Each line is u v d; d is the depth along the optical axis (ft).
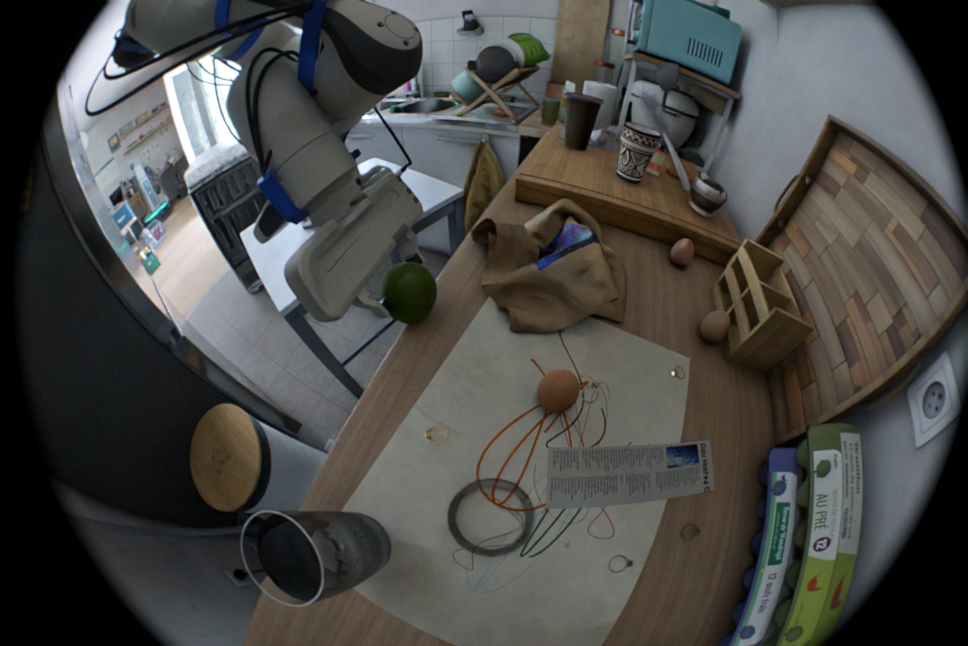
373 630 0.364
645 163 1.645
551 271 1.110
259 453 1.448
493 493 0.738
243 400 2.148
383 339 4.491
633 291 1.321
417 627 0.401
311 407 3.576
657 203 1.628
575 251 1.095
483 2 3.234
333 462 0.751
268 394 3.582
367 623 0.379
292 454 1.950
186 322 2.162
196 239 6.475
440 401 0.939
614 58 3.385
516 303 1.208
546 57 3.210
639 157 1.610
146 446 0.835
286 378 3.826
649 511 0.665
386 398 0.931
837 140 0.550
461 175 4.197
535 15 3.234
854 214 0.518
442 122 3.534
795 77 0.773
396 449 0.813
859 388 0.366
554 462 0.805
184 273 5.326
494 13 3.375
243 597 0.748
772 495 0.500
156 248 6.298
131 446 0.659
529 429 0.884
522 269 1.172
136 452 0.696
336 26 0.454
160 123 6.263
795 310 0.829
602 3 2.621
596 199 1.595
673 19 1.449
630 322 1.193
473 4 3.299
